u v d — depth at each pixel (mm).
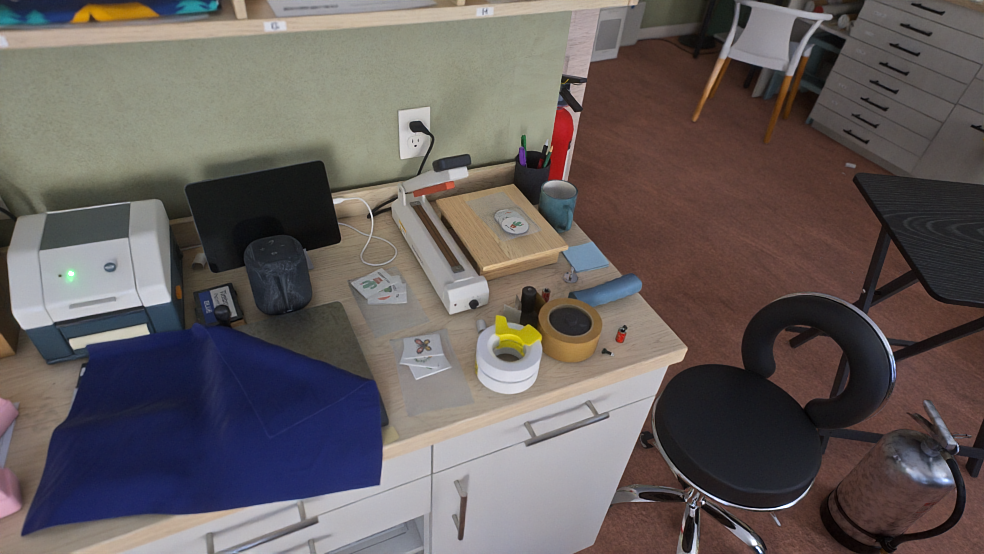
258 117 1111
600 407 1124
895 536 1673
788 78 3403
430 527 1175
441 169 965
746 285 2626
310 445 848
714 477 1351
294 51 1062
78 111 989
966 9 2928
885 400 1395
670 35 4969
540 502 1299
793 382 2224
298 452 841
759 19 3278
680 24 4952
